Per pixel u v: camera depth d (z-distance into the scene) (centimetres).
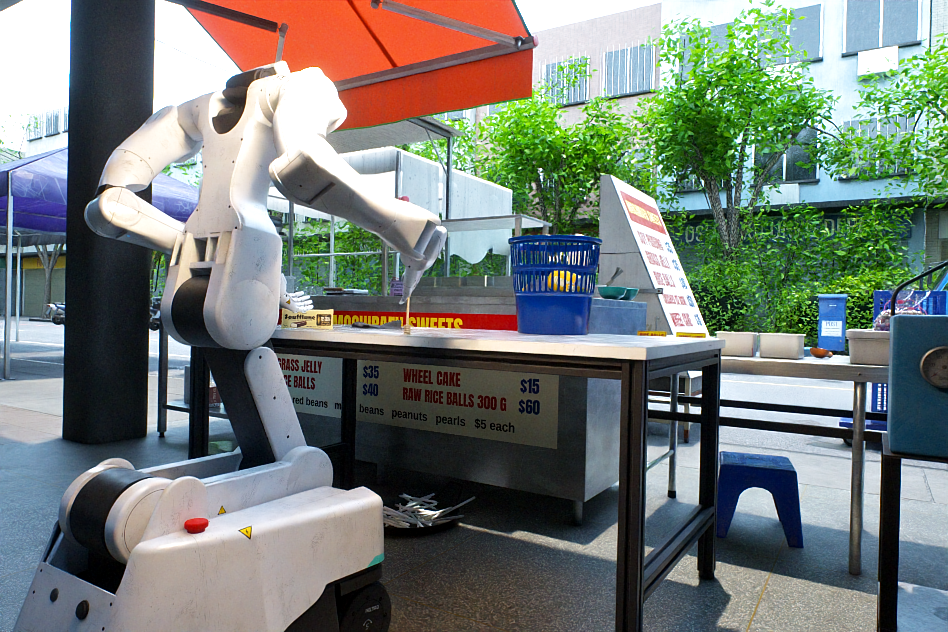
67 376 369.5
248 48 451.7
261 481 134.2
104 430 362.6
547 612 168.9
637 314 282.4
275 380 141.0
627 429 132.9
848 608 175.4
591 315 236.4
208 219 134.7
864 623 166.9
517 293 201.7
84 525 114.1
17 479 284.2
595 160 1593.7
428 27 390.3
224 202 132.5
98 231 137.0
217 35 449.9
